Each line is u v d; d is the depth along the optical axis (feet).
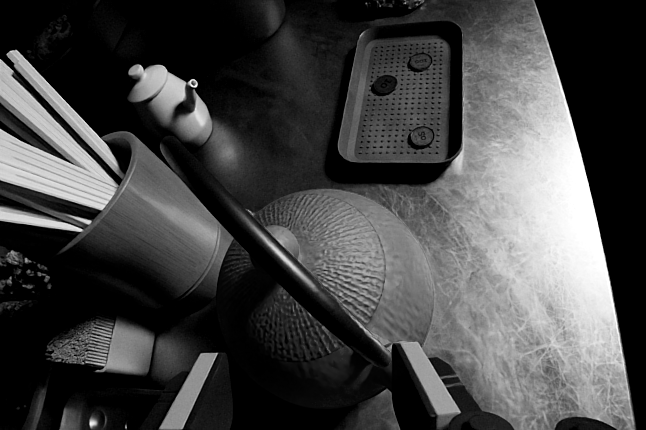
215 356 0.339
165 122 1.183
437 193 1.015
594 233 0.854
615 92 3.237
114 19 1.787
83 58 1.600
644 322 3.281
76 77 1.611
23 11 2.235
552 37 2.732
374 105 1.191
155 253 0.828
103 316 0.910
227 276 0.669
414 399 0.281
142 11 1.398
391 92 1.195
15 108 0.650
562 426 0.214
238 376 0.954
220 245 1.022
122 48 1.833
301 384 0.610
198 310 1.067
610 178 3.935
